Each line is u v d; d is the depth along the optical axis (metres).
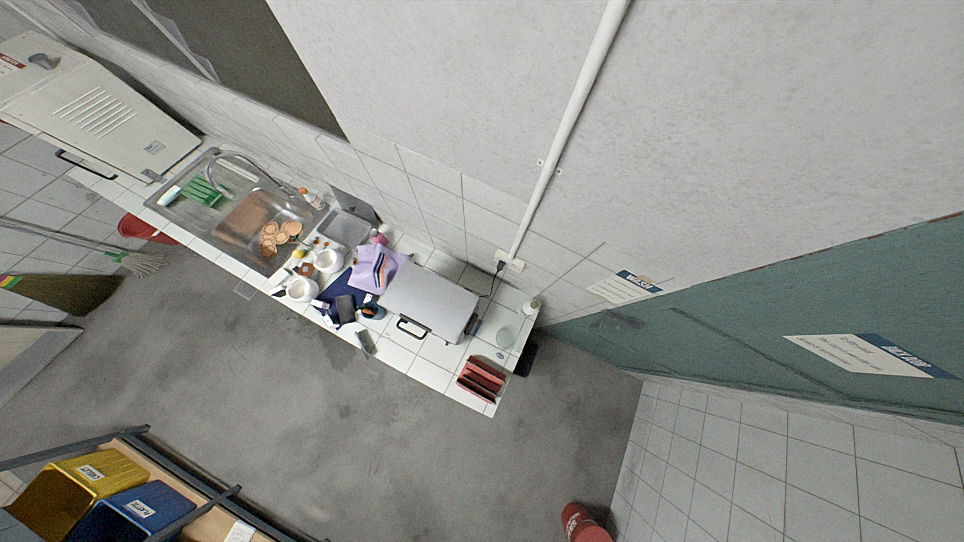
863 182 0.218
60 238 1.356
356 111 0.494
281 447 1.454
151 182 1.091
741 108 0.218
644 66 0.226
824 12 0.149
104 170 1.079
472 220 0.722
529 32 0.244
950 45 0.136
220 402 1.484
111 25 0.693
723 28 0.179
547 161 0.376
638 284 0.606
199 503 1.185
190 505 1.157
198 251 1.013
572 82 0.271
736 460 1.045
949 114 0.158
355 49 0.354
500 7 0.234
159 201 1.034
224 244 1.039
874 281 0.313
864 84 0.167
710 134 0.251
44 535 0.981
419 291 0.794
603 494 1.600
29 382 1.355
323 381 1.618
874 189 0.219
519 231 0.622
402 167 0.621
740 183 0.280
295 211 1.278
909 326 0.346
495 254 0.824
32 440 1.266
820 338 0.475
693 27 0.187
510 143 0.399
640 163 0.323
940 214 0.208
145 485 1.126
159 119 1.008
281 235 1.265
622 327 1.016
